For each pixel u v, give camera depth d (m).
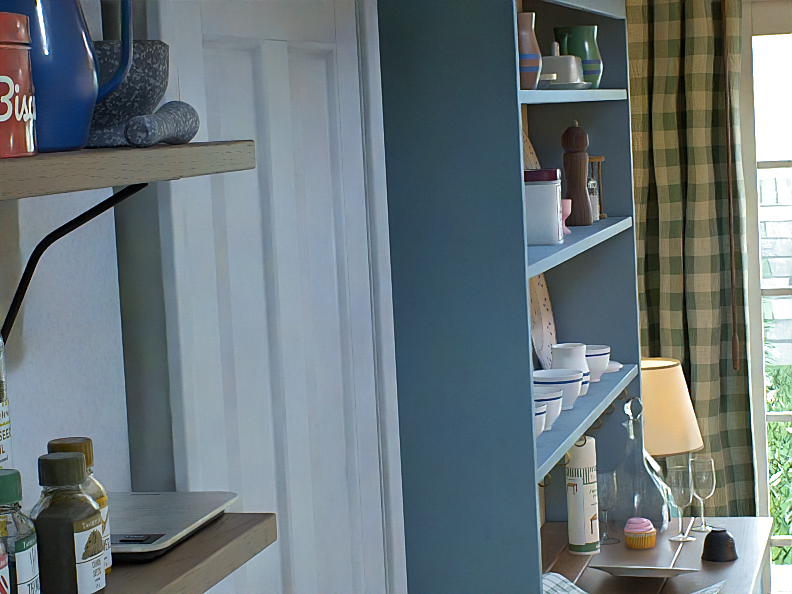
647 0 5.137
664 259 5.062
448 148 2.908
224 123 2.197
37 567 1.401
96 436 1.929
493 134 2.890
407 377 2.957
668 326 5.071
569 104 4.094
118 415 1.985
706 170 4.998
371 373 2.758
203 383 2.097
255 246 2.291
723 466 5.091
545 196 3.349
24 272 1.689
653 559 3.801
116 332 1.986
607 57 4.066
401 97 2.917
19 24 1.295
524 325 2.908
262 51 2.331
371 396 2.755
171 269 1.982
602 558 3.831
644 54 5.035
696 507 5.079
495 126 2.889
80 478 1.440
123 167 1.423
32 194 1.273
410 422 2.963
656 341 5.219
